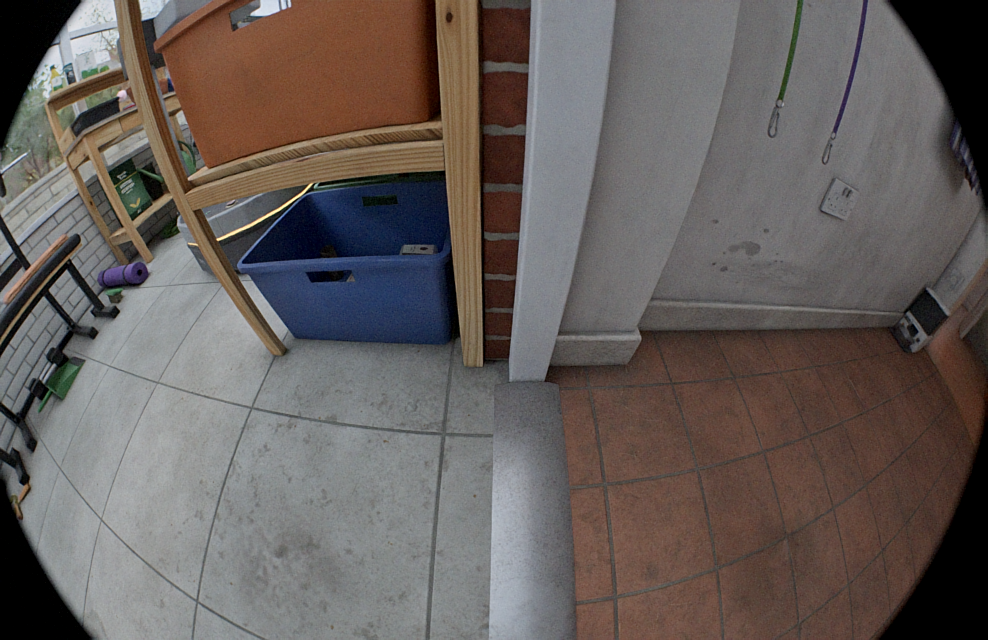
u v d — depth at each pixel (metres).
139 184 0.936
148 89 0.177
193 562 0.270
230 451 0.450
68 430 0.333
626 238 0.405
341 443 0.494
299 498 0.410
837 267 0.490
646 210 0.368
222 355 0.621
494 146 0.321
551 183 0.294
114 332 0.659
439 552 0.371
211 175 0.317
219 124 0.285
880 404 0.418
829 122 0.255
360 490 0.435
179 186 0.299
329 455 0.475
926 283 0.424
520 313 0.439
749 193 0.409
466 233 0.389
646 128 0.286
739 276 0.557
